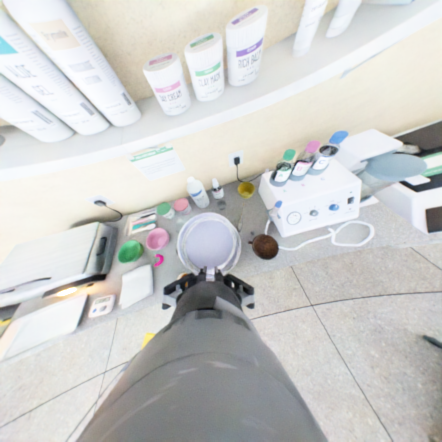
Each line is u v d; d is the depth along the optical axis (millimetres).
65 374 1287
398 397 955
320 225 562
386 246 1268
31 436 1192
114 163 552
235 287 187
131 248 721
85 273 591
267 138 628
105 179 609
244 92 315
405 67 562
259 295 1240
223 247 529
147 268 643
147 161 573
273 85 302
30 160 324
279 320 1142
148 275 631
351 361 1013
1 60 261
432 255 1211
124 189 685
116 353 1263
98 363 1263
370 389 969
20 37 256
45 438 1169
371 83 564
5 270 648
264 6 283
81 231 685
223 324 62
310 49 330
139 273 639
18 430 1223
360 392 968
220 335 55
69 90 296
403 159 476
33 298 687
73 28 247
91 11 303
